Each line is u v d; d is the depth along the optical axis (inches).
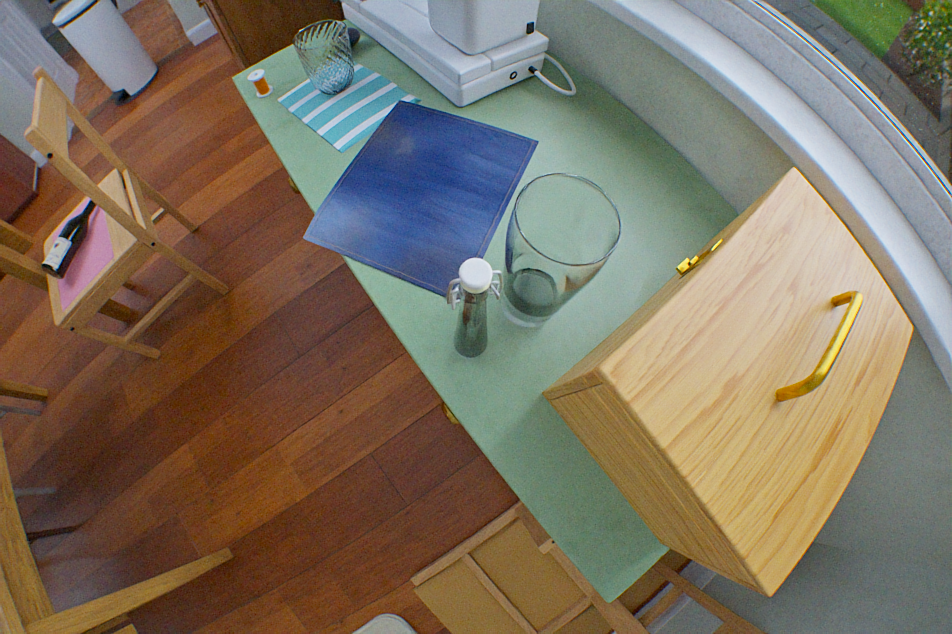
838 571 18.57
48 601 12.70
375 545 37.17
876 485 15.33
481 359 15.10
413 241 16.72
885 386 7.94
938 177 8.58
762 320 8.74
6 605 9.27
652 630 29.58
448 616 34.21
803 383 7.20
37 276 28.75
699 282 9.09
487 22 15.09
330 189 17.82
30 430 38.74
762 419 7.85
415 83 20.43
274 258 48.77
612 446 10.78
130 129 60.10
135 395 41.96
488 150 18.47
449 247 16.62
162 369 43.34
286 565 35.87
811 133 11.80
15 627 8.92
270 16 37.36
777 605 20.99
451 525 38.10
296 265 48.33
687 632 26.18
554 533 12.83
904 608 11.19
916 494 12.26
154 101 62.74
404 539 37.49
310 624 33.40
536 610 34.37
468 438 41.37
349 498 38.94
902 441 12.74
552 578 35.67
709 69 13.03
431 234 16.83
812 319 8.74
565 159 18.45
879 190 11.00
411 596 35.19
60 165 18.76
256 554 36.08
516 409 14.45
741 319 8.75
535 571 36.01
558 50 21.46
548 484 13.48
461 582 35.66
